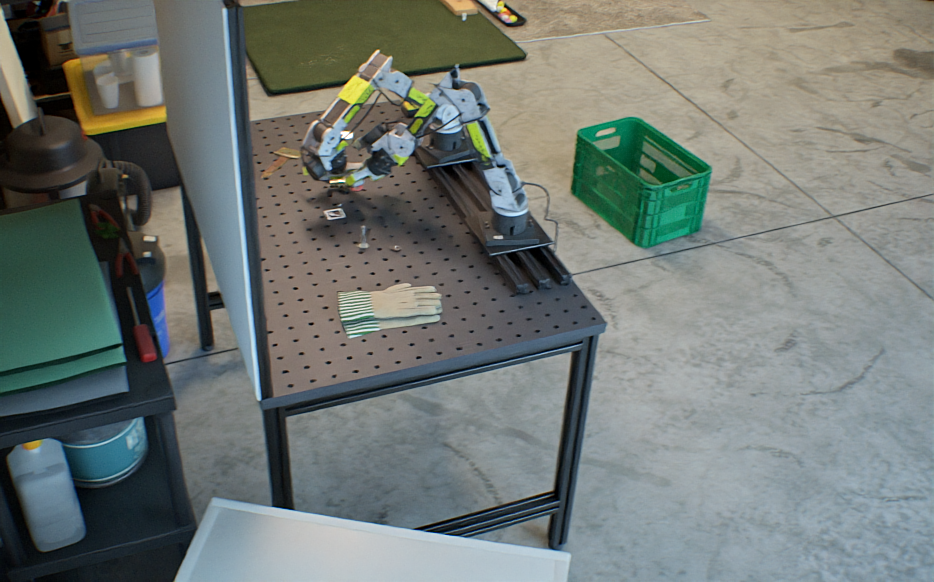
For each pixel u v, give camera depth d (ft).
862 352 12.846
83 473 8.188
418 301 8.476
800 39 21.220
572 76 19.021
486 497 10.645
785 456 11.296
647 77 19.169
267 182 10.042
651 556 10.095
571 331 8.398
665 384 12.203
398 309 8.395
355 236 9.352
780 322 13.279
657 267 14.157
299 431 11.286
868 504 10.738
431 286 8.681
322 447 11.108
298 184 10.037
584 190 15.375
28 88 15.127
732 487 10.891
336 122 9.183
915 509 10.690
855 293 13.883
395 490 10.662
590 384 8.905
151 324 7.872
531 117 17.591
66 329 6.976
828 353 12.802
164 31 9.352
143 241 11.507
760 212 15.467
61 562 7.685
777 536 10.349
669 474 11.016
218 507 7.105
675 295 13.652
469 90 8.646
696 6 22.379
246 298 7.061
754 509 10.644
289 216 9.570
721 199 15.714
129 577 9.192
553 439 11.380
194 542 6.839
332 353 8.029
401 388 8.081
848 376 12.453
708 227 15.049
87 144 12.838
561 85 18.681
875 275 14.260
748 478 11.006
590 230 14.826
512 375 12.214
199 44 7.087
